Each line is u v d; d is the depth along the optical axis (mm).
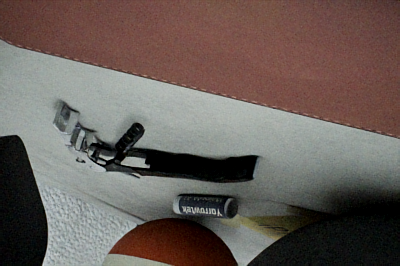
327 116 217
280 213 436
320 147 302
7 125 412
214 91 222
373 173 316
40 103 352
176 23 184
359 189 345
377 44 166
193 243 484
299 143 305
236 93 219
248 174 338
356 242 300
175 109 306
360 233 307
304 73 191
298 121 280
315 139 295
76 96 326
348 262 289
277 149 320
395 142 274
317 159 318
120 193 511
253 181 383
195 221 535
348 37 166
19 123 400
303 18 163
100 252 692
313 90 201
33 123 392
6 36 226
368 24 158
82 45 215
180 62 208
